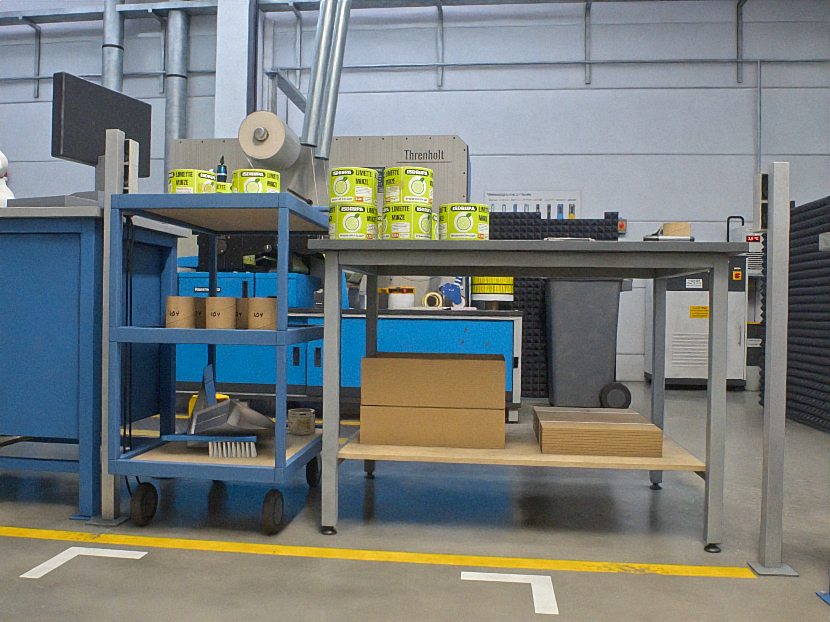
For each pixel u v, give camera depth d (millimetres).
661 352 2561
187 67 6985
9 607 1469
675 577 1712
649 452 2038
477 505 2337
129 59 7054
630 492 2524
